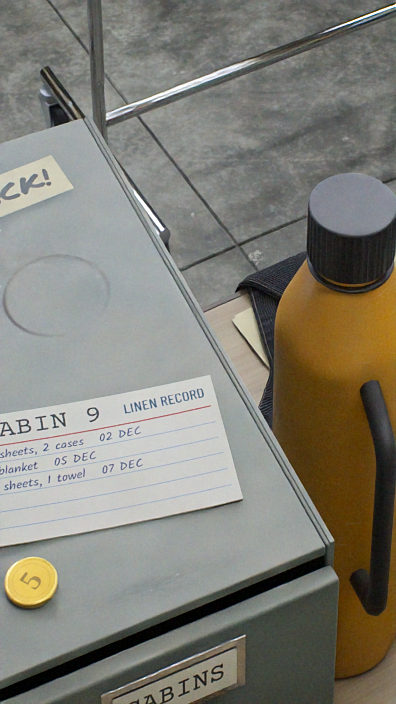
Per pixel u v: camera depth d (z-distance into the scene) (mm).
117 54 3221
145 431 803
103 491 777
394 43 3226
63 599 734
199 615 864
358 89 3121
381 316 863
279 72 3166
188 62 3197
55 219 920
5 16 3325
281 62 3189
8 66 3201
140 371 834
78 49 3236
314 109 3080
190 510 767
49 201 931
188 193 2914
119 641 853
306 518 764
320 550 752
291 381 886
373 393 861
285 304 889
